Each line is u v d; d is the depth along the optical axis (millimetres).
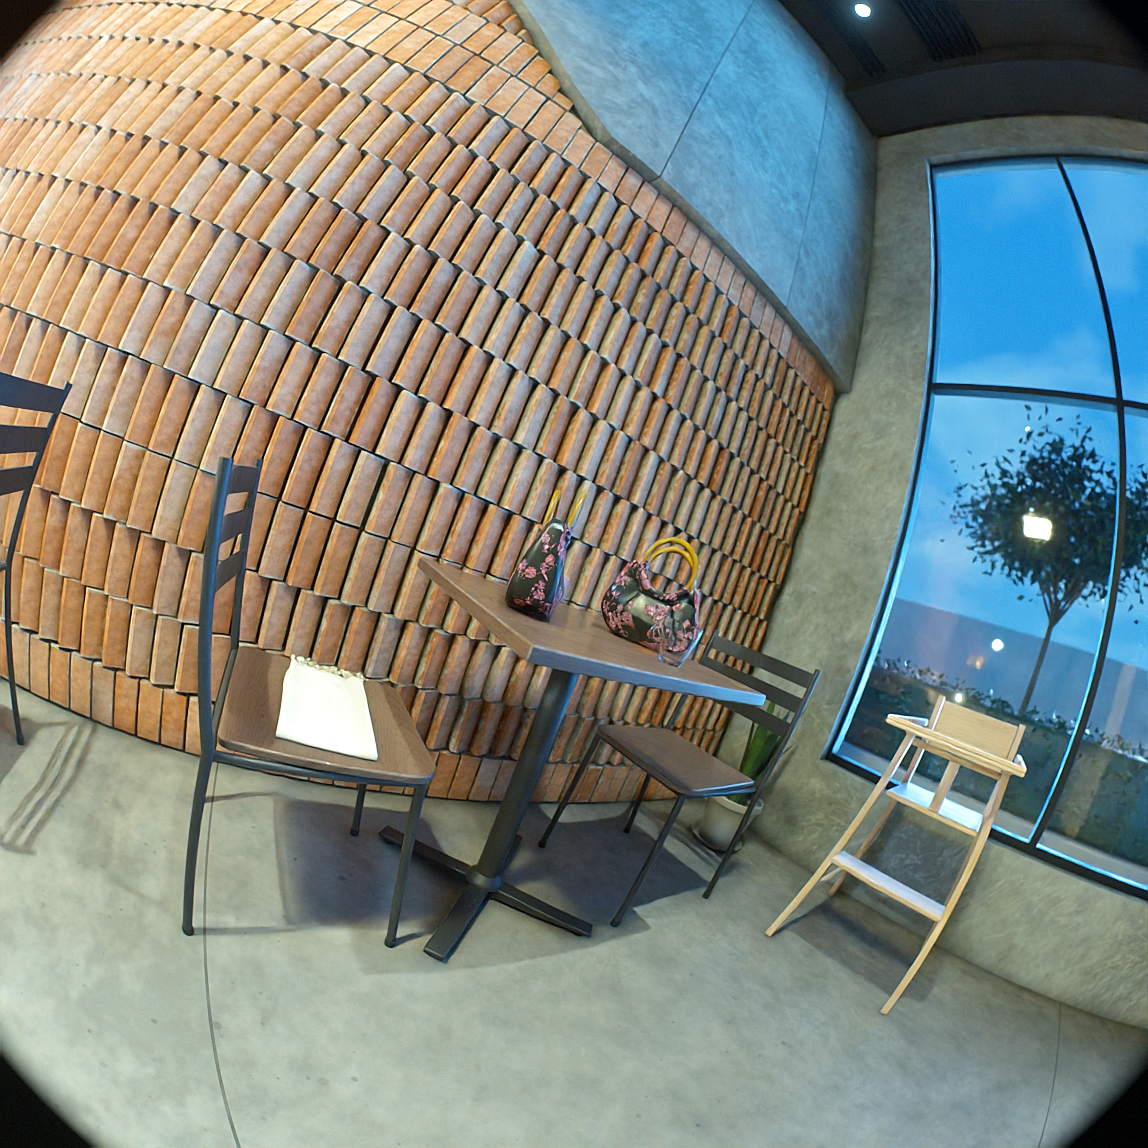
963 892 1032
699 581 1798
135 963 298
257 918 580
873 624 1776
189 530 855
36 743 504
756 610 2028
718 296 1614
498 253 1132
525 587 806
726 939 1032
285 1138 168
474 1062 473
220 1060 243
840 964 930
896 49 1368
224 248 748
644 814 1766
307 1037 385
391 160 900
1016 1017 467
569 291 1281
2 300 369
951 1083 327
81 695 705
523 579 803
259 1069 271
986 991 658
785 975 879
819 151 1766
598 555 1494
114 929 324
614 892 1167
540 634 690
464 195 1036
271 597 994
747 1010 733
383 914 773
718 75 1318
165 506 808
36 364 508
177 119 524
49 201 361
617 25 1028
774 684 2055
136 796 646
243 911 575
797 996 787
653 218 1371
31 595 600
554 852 1292
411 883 916
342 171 851
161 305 707
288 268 869
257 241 802
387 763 673
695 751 1369
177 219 644
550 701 979
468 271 1114
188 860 449
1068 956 526
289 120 718
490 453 1298
